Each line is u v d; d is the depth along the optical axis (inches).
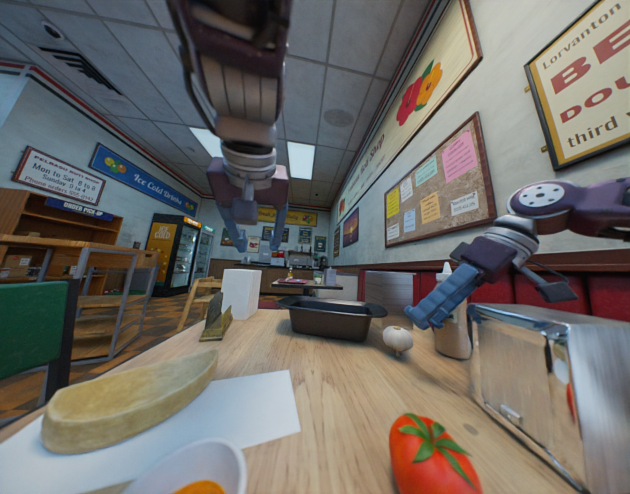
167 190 147.08
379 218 73.68
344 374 8.92
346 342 13.06
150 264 61.49
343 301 17.95
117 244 109.26
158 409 5.21
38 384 34.34
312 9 50.57
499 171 27.24
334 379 8.46
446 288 8.54
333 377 8.62
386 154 70.17
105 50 62.29
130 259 51.12
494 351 6.49
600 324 4.76
